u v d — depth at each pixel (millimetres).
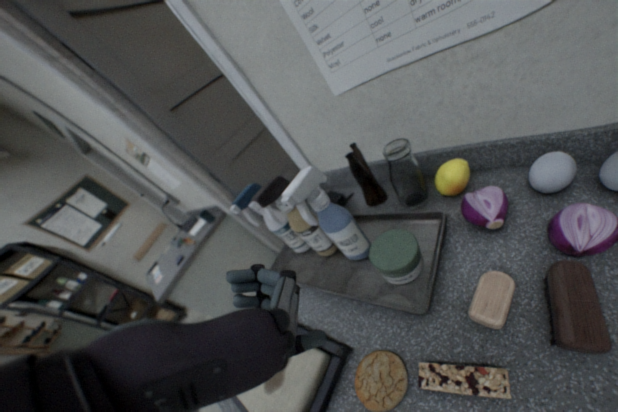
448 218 371
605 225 187
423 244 364
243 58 397
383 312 333
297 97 442
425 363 247
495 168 374
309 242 437
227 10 316
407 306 314
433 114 360
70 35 664
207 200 1338
